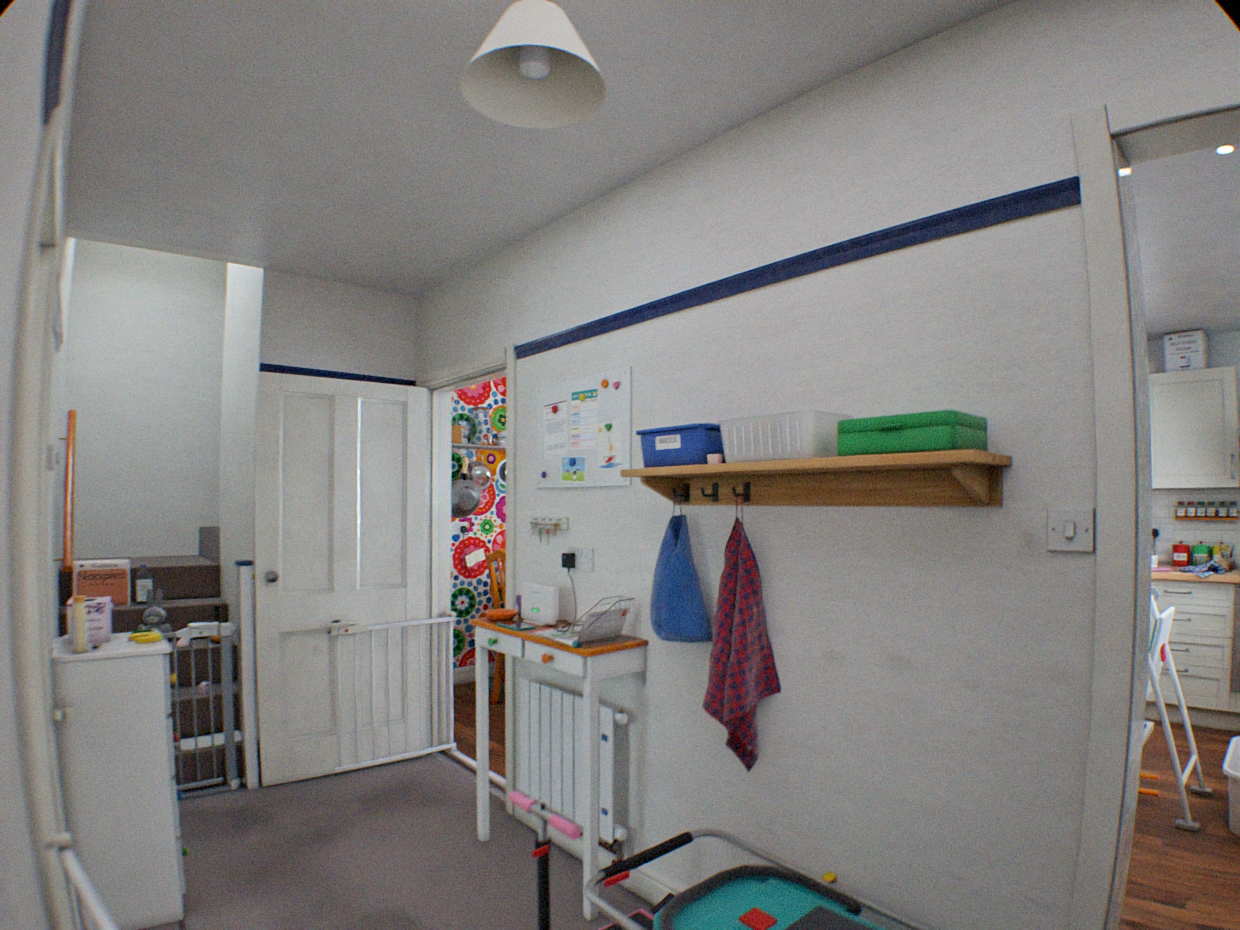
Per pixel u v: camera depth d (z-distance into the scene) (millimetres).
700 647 1941
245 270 3263
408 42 1460
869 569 1546
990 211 1320
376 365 3310
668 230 2054
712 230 1918
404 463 3254
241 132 1804
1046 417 1258
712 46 1491
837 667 1605
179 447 4171
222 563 3578
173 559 3857
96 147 1795
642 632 2129
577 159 2043
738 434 1597
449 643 3348
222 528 3577
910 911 1437
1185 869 1990
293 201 2281
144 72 1473
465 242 2714
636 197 2166
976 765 1346
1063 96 1205
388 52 1493
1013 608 1302
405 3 1327
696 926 1400
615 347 2240
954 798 1378
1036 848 1243
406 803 2762
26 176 802
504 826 2578
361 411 3137
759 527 1785
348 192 2232
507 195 2291
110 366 3899
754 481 1777
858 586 1567
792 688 1702
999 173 1313
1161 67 1058
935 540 1429
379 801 2771
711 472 1641
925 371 1447
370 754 3130
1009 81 1284
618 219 2234
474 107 1287
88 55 1364
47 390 1613
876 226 1531
